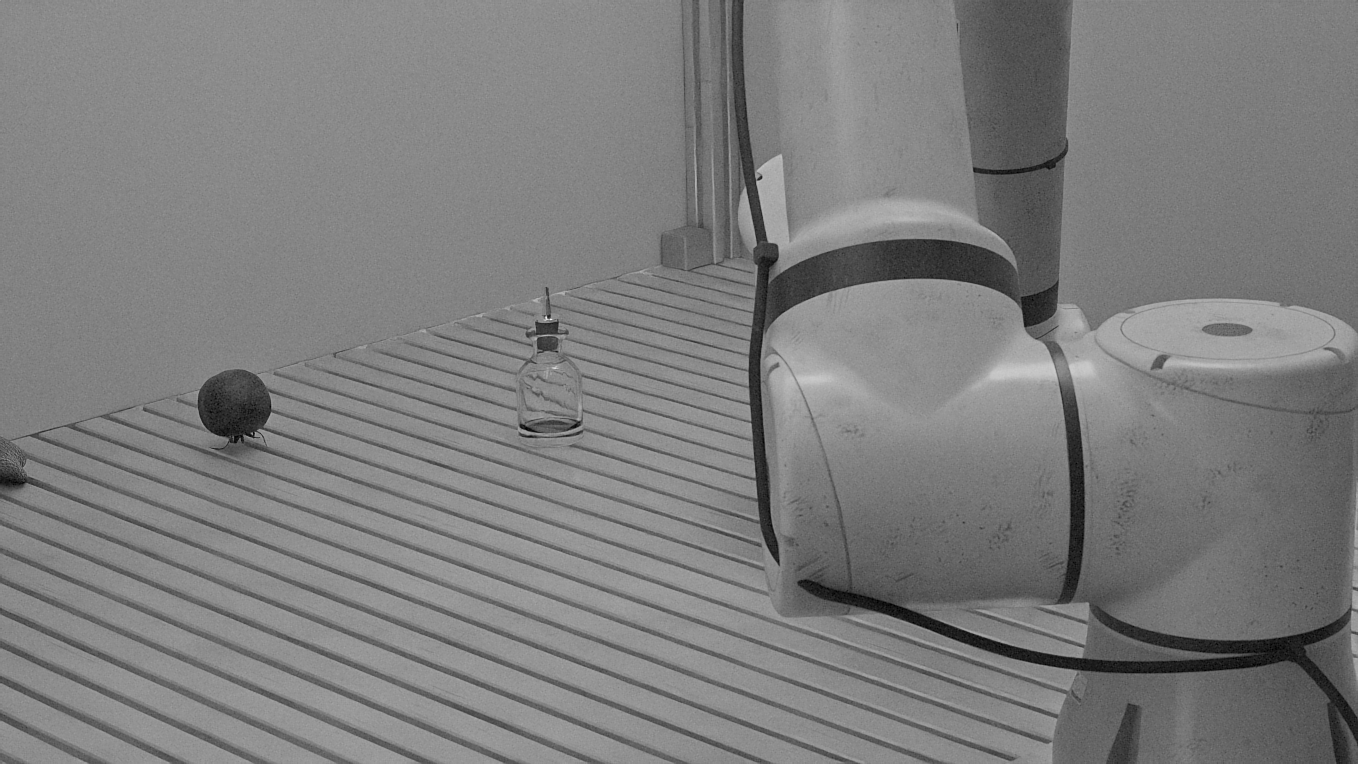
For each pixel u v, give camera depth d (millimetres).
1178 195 2753
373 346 2887
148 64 2658
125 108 2650
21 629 2197
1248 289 2720
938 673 2078
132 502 2464
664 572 2278
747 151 1855
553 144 3015
